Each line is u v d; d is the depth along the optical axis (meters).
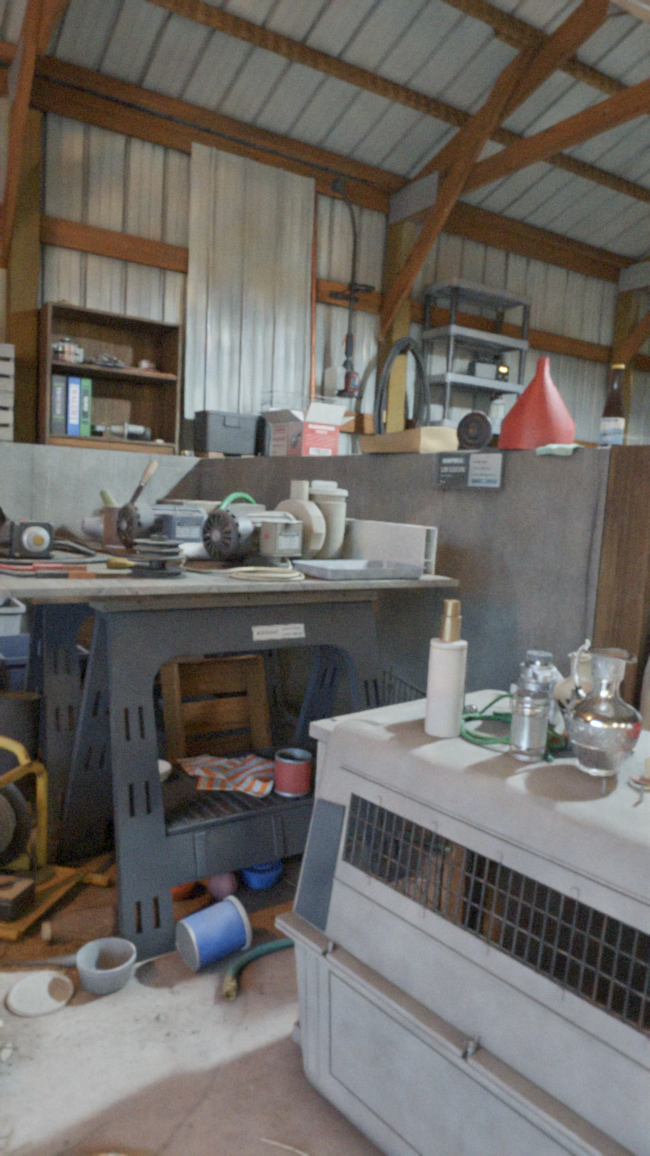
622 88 4.472
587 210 5.679
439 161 4.739
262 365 4.787
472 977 0.973
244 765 1.966
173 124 4.358
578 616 2.059
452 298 5.155
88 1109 1.191
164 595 1.511
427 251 4.812
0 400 3.738
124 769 1.617
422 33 3.993
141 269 4.398
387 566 2.019
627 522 1.924
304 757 1.924
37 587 1.372
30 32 3.240
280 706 2.512
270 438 4.556
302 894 1.217
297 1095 1.242
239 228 4.626
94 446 4.028
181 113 4.229
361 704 1.996
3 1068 1.263
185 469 4.266
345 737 1.184
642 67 4.384
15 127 3.519
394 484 2.758
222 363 4.644
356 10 3.816
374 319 5.275
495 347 5.713
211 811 1.742
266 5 3.732
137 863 1.597
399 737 1.147
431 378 5.330
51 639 2.159
